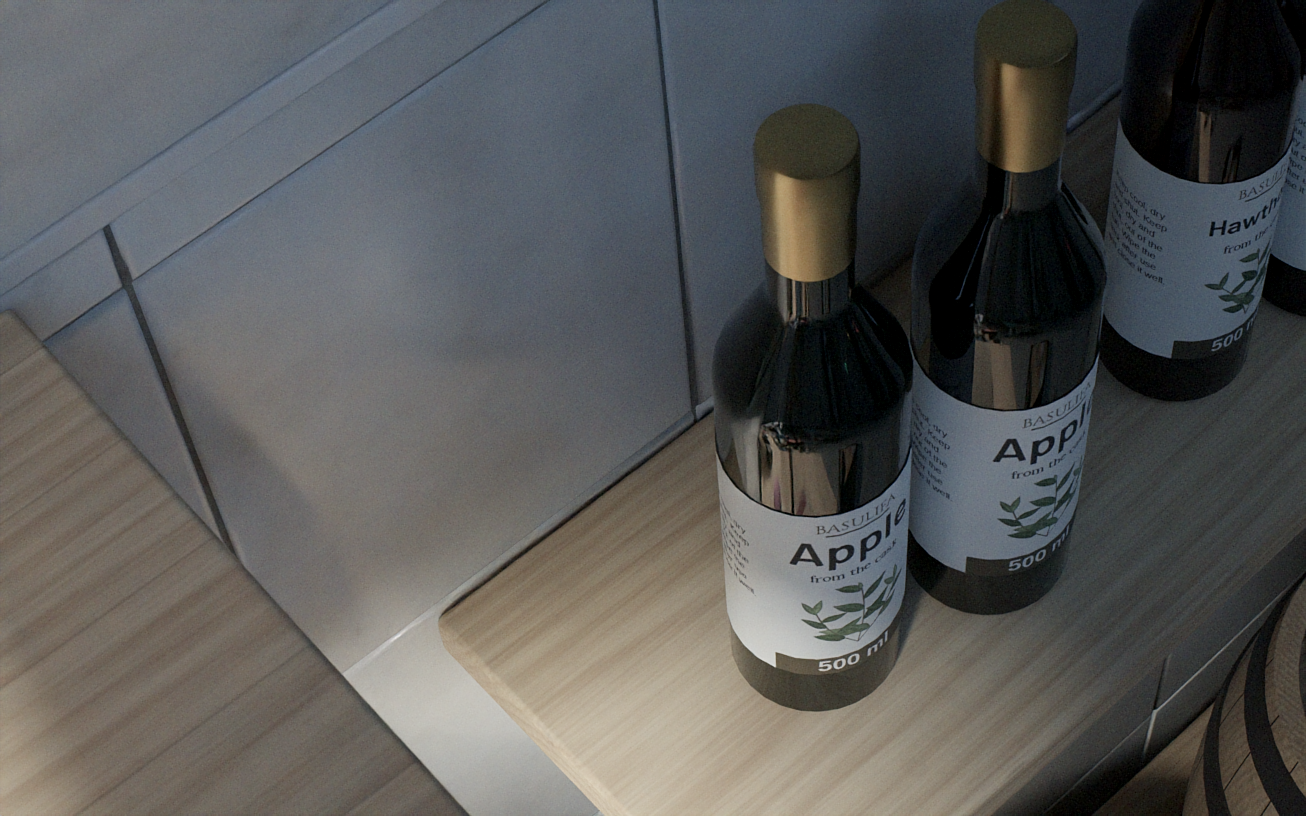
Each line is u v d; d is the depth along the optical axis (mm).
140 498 583
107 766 537
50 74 598
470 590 886
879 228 914
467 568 875
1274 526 822
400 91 687
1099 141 950
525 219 764
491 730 967
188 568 567
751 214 848
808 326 668
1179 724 1657
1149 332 837
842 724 811
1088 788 1600
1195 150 754
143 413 704
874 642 785
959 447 750
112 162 631
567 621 861
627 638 851
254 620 554
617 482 906
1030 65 627
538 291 793
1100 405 870
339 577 825
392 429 789
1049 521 780
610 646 851
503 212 754
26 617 568
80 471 592
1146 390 863
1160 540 829
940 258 702
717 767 811
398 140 700
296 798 522
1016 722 797
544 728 836
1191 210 776
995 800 790
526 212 762
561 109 740
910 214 923
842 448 687
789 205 628
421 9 667
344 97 673
